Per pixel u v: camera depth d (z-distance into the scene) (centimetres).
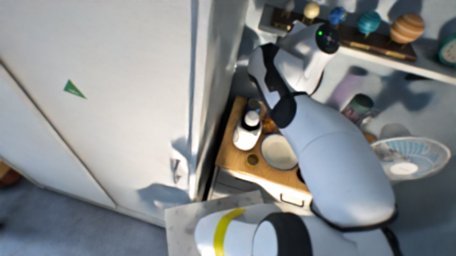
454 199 117.6
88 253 152.6
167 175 94.1
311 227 29.0
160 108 59.1
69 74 58.2
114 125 72.9
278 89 41.9
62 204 168.0
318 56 49.9
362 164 29.0
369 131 127.8
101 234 160.1
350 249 28.0
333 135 33.1
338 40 50.1
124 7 39.1
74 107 70.8
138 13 39.3
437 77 77.7
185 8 36.3
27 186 172.1
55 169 123.7
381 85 104.3
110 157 95.6
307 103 38.3
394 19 82.9
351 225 28.4
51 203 167.4
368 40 80.1
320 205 30.6
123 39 44.6
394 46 80.0
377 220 27.6
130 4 38.3
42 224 158.9
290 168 104.8
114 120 70.4
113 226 164.0
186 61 44.6
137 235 162.7
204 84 43.7
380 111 114.5
